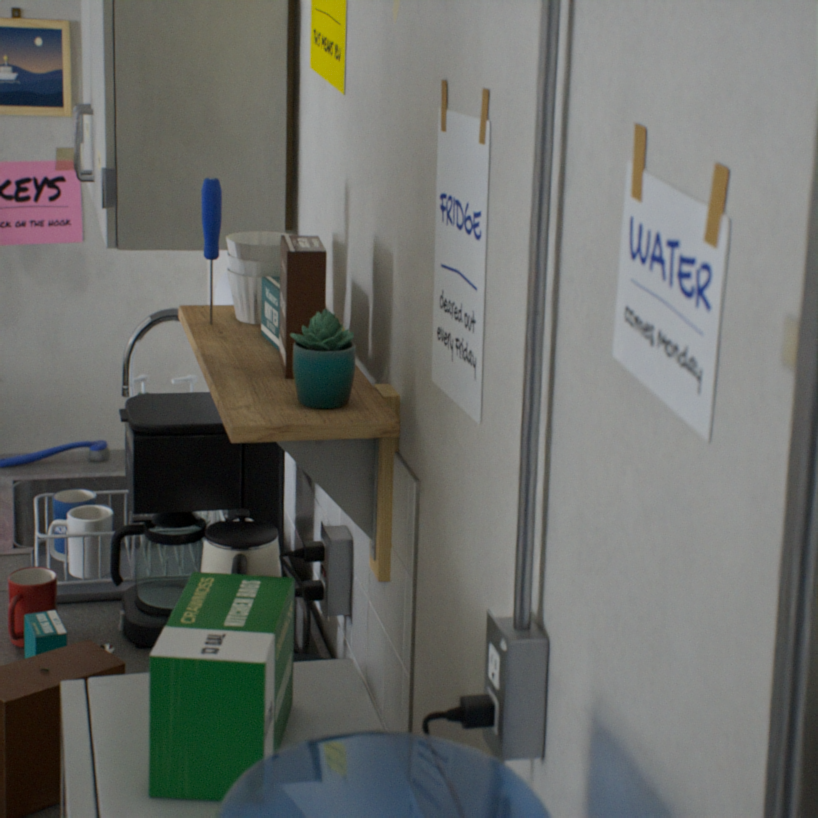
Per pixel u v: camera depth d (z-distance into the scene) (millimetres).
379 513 2172
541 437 1563
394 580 2166
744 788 1143
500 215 1682
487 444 1745
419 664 2067
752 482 1117
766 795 1047
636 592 1331
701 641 1207
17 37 4065
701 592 1204
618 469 1364
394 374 2174
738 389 1136
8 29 4057
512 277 1645
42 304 4222
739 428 1135
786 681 1017
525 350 1515
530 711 1562
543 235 1487
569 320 1477
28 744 2217
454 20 1844
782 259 1068
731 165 1141
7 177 4135
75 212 4191
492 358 1720
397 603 2151
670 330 1246
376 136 2254
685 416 1221
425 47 1976
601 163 1390
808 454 985
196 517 2799
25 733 2211
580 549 1461
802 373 987
